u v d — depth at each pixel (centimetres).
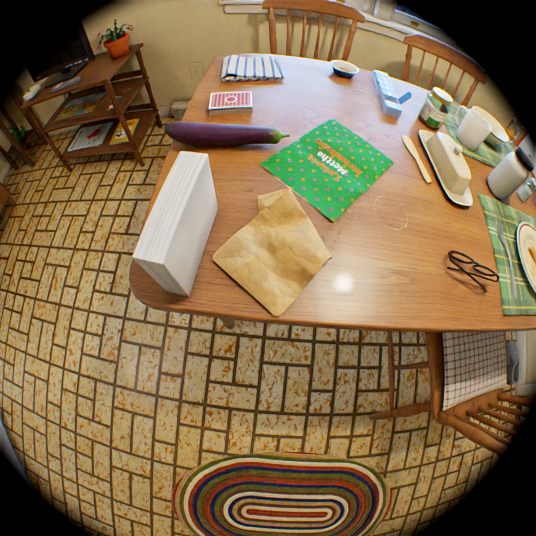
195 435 95.2
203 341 108.5
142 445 92.5
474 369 56.9
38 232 126.6
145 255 26.1
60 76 84.9
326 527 77.7
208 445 93.9
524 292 37.1
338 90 54.9
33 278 116.9
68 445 88.8
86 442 90.6
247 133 43.3
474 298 37.2
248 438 95.2
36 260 120.5
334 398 100.5
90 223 127.5
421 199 43.7
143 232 27.0
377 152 46.4
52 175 141.6
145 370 103.9
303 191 43.3
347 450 92.4
